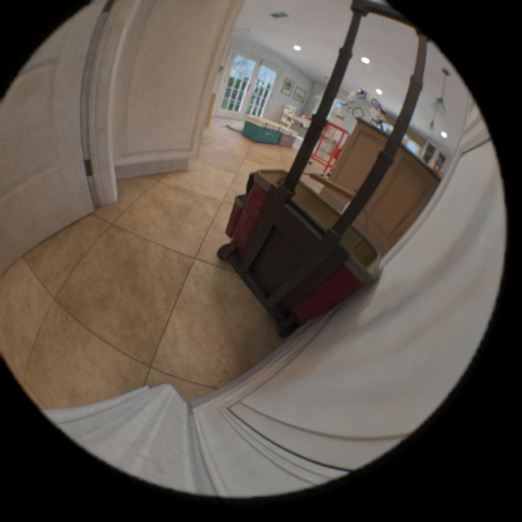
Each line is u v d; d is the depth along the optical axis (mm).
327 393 100
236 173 1382
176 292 552
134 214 750
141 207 798
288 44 2025
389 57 704
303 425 67
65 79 176
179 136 973
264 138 2480
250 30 1770
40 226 386
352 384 86
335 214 472
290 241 434
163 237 709
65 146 361
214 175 1250
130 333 389
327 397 93
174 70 620
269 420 106
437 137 1410
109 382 239
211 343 455
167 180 1040
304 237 368
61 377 141
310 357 236
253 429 101
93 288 433
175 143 994
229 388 305
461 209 78
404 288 156
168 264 623
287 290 450
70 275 415
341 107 1571
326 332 306
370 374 79
